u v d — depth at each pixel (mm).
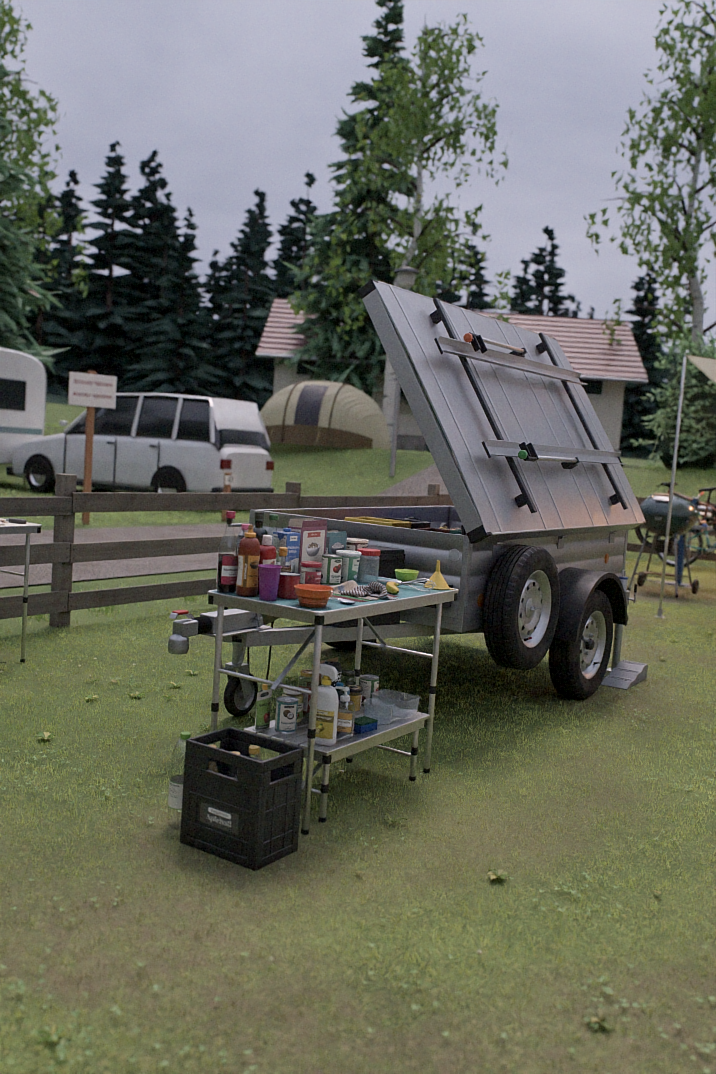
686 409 17416
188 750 2995
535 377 5585
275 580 3195
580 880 2962
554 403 5618
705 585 10811
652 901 2857
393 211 28442
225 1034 2080
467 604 4378
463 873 2950
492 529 4311
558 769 4005
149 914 2568
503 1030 2165
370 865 2959
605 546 5733
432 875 2921
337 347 26532
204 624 3861
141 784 3489
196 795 2983
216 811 2943
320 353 27506
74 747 3842
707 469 17710
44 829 3060
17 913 2529
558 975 2411
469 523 4298
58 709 4355
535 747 4286
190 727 4221
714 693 5582
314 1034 2101
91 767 3589
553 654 5030
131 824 3142
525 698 5146
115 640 5856
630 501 5911
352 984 2304
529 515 4676
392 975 2355
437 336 4782
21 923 2481
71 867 2810
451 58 22717
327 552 3764
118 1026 2077
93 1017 2109
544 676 5700
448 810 3458
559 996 2318
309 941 2486
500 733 4438
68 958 2333
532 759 4112
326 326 28065
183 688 4859
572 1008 2261
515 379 5321
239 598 3226
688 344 17363
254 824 2858
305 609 3082
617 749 4346
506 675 5655
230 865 2892
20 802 3263
